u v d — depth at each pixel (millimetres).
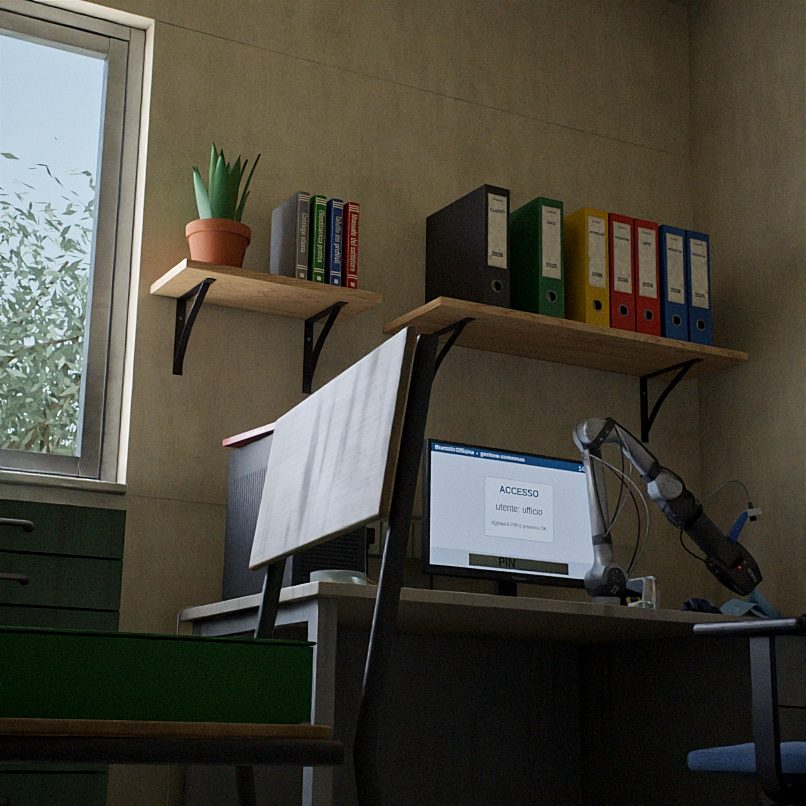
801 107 4086
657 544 4119
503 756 3617
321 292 3497
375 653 1198
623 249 3892
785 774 2539
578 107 4310
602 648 3708
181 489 3479
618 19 4455
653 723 3498
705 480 4227
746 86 4304
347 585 2766
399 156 3972
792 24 4167
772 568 3944
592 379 4130
